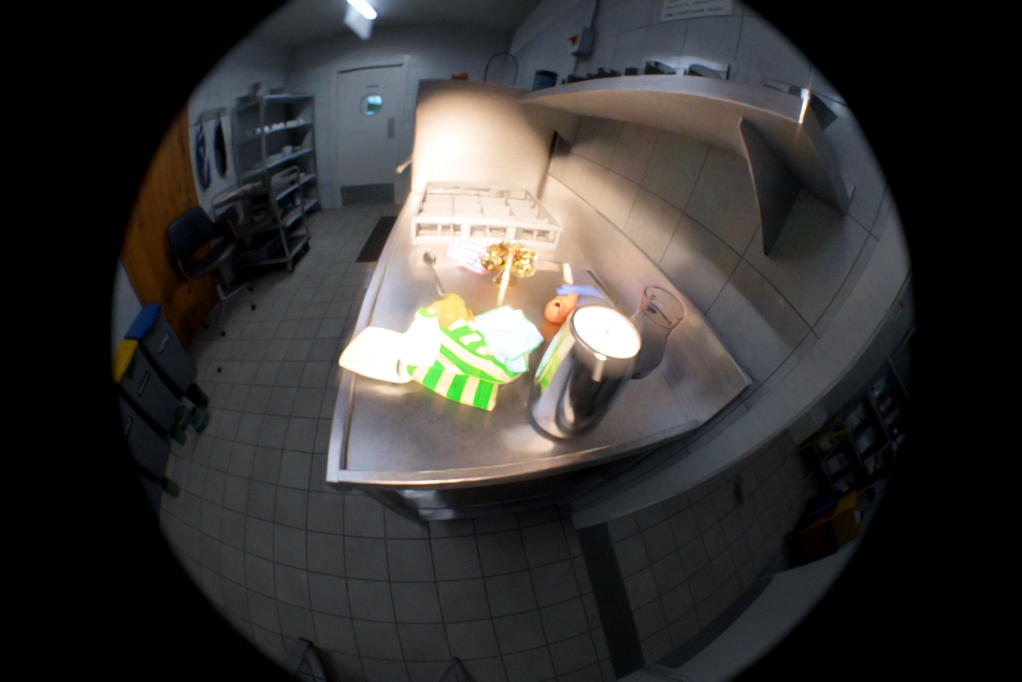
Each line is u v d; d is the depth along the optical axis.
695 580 0.780
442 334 0.528
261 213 1.605
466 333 0.556
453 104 0.908
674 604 0.697
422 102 0.866
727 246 0.410
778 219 0.261
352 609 0.552
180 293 0.925
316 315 1.627
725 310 0.433
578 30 0.617
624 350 0.320
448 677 0.415
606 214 0.833
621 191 0.735
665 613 0.667
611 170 0.767
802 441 1.399
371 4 0.803
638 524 1.041
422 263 0.724
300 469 0.921
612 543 0.968
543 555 0.910
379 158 2.819
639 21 0.381
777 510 1.020
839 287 0.184
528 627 0.653
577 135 0.942
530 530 0.990
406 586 0.707
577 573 0.855
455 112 0.940
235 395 1.023
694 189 0.464
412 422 0.404
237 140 1.142
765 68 0.154
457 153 1.098
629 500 0.684
